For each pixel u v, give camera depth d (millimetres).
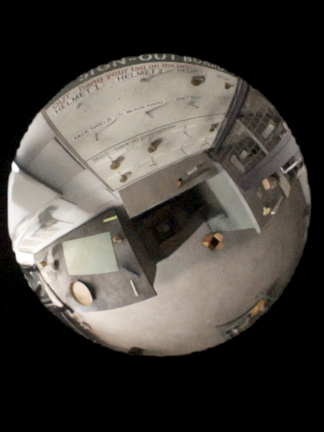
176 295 1284
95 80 123
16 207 238
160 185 685
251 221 685
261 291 1135
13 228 261
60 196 420
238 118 443
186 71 171
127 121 291
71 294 626
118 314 1200
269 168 396
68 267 717
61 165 318
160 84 209
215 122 449
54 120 153
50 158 261
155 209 1579
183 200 1398
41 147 203
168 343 979
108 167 432
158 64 134
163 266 1403
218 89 254
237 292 1215
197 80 200
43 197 355
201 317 1147
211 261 1388
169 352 829
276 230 1417
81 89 126
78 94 135
